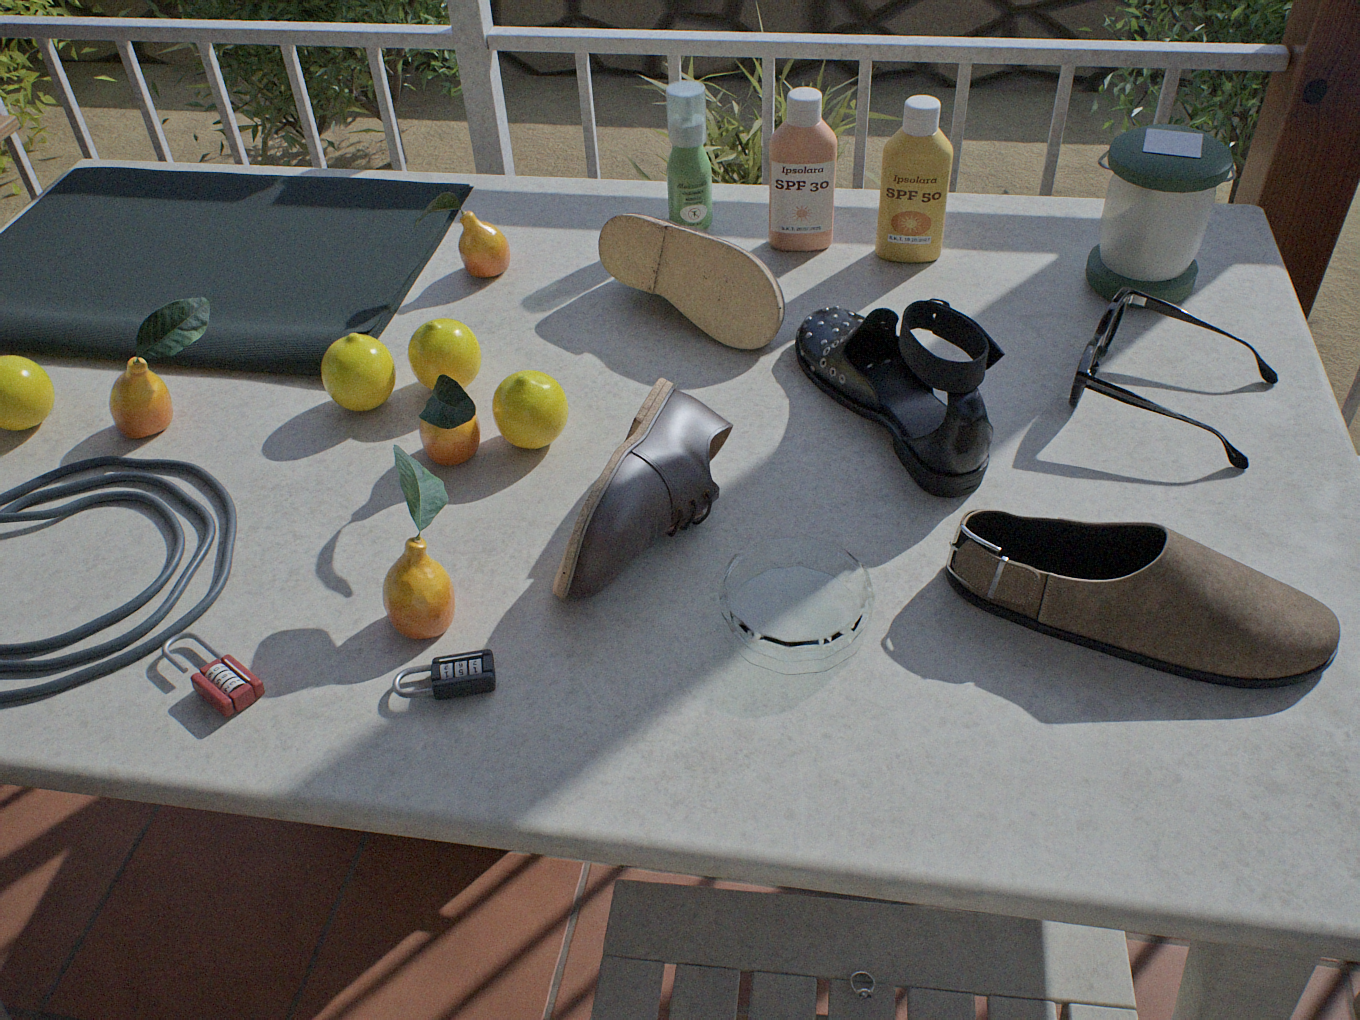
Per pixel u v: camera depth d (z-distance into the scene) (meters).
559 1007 1.379
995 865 0.696
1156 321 1.093
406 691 0.797
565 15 3.257
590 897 1.480
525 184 1.349
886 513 0.921
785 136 1.132
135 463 0.999
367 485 0.974
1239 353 1.052
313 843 1.555
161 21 1.506
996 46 1.326
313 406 1.057
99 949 1.459
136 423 1.016
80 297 1.201
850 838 0.713
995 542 0.872
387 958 1.433
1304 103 1.271
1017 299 1.131
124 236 1.290
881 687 0.796
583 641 0.838
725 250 1.065
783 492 0.944
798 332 1.064
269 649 0.847
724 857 0.711
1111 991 0.920
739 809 0.732
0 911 1.503
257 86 2.640
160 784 0.769
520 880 1.502
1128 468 0.946
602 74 3.353
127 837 1.575
